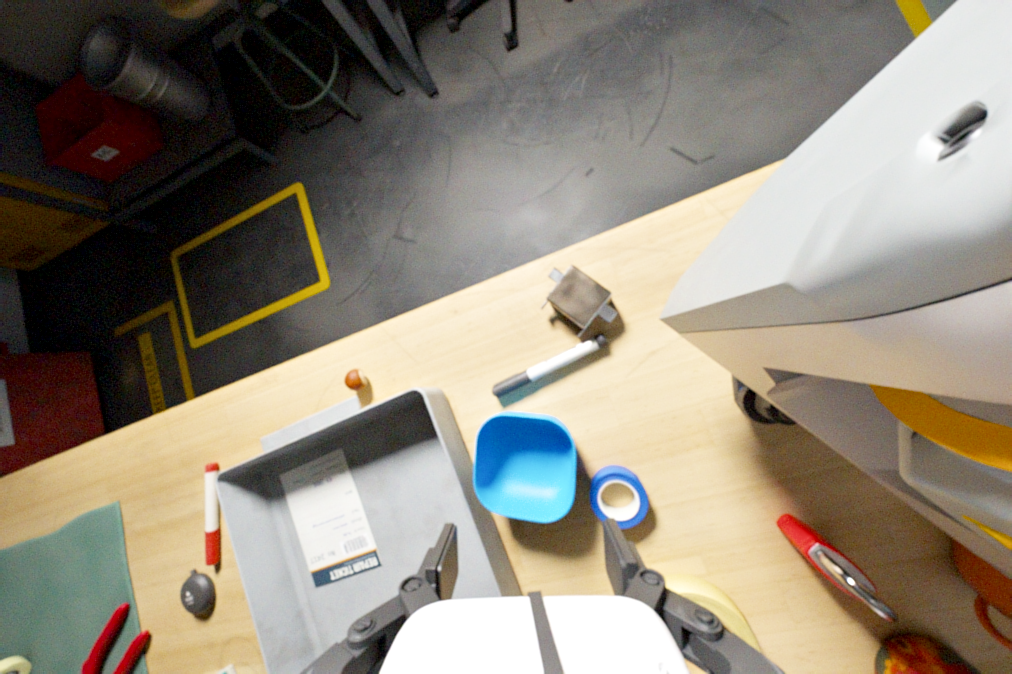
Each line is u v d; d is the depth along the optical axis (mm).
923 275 57
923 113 62
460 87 1328
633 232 328
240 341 1550
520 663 96
